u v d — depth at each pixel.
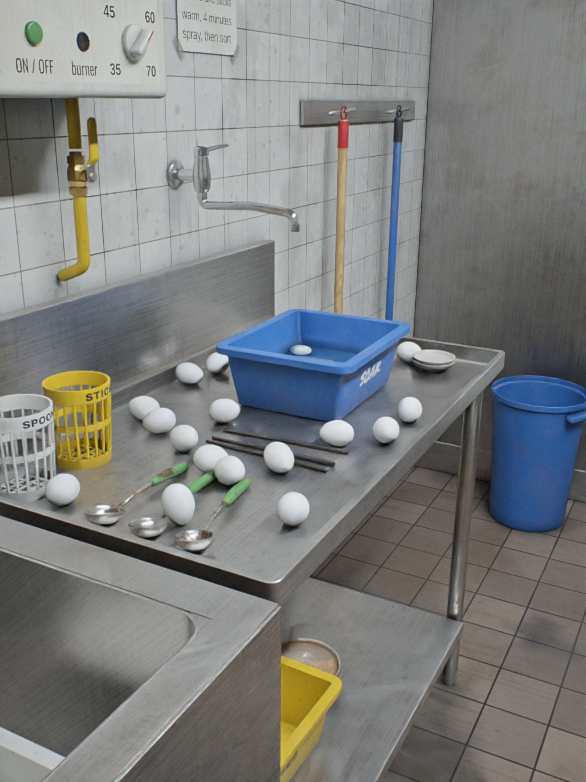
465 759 1.800
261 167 1.903
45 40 1.021
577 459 2.929
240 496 1.188
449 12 2.691
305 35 1.985
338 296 2.272
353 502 1.101
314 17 2.009
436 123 2.815
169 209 1.617
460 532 1.880
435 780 1.744
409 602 2.360
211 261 1.730
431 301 3.011
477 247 2.874
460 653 2.145
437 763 1.789
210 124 1.694
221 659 0.791
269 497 1.186
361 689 1.715
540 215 2.744
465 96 2.745
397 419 1.480
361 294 2.565
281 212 1.517
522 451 2.653
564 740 1.857
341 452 1.333
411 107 2.650
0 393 1.266
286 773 1.445
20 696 1.038
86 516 1.083
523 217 2.772
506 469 2.715
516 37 2.619
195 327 1.717
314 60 2.045
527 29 2.597
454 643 1.884
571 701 1.978
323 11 2.045
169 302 1.620
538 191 2.725
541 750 1.828
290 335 1.713
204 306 1.734
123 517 1.125
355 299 2.529
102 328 1.454
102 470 1.266
